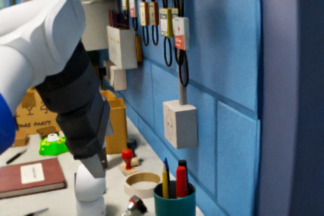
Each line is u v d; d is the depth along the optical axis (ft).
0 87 1.160
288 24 1.377
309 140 1.468
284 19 1.397
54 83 1.620
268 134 1.641
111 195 2.759
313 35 1.349
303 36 1.337
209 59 2.078
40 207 2.602
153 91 3.316
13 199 2.711
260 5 1.541
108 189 2.850
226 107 1.956
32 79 1.368
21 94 1.273
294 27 1.344
